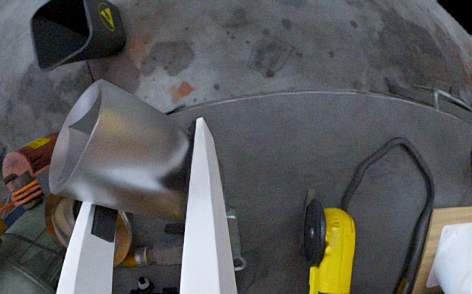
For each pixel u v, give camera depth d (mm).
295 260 333
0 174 1158
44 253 472
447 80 391
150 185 54
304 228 290
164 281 396
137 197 56
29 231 480
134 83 829
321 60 654
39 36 378
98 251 71
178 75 800
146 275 392
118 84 829
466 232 206
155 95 871
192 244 51
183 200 66
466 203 198
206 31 641
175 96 871
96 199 52
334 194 256
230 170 257
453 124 134
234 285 61
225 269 54
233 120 217
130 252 341
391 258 301
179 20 603
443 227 233
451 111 310
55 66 479
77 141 55
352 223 219
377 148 203
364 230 280
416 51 387
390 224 265
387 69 564
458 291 217
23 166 784
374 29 424
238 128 223
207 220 51
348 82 691
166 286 404
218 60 739
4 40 445
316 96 183
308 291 372
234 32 634
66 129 52
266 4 501
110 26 509
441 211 219
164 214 69
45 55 462
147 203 60
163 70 785
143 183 53
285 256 331
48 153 899
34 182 511
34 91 795
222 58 730
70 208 290
